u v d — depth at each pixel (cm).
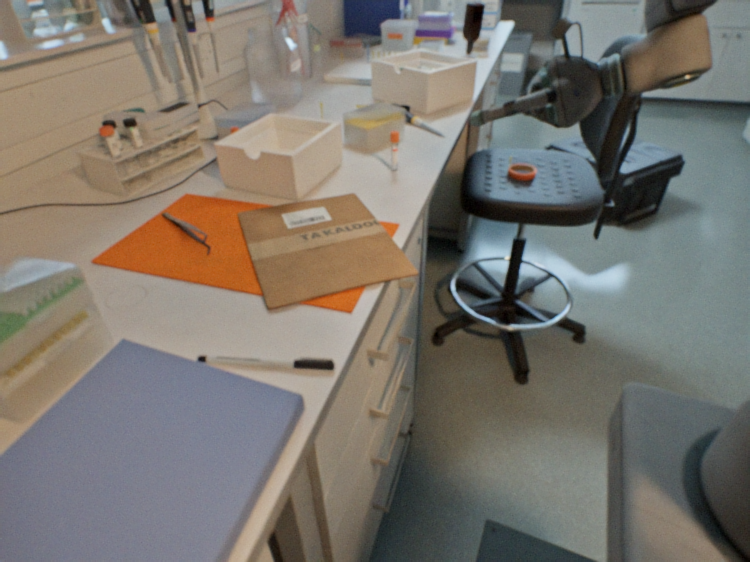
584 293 206.4
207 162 100.9
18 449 39.8
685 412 46.6
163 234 76.3
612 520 42.6
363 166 98.1
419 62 141.1
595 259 227.4
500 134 367.5
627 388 49.7
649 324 189.8
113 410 43.5
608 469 48.2
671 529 37.6
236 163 86.0
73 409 43.2
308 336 57.0
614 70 71.3
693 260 225.4
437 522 127.8
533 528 126.2
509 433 149.8
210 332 57.8
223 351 55.2
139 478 38.9
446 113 125.4
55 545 34.5
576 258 228.3
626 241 239.9
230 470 40.1
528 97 74.0
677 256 228.3
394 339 77.5
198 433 42.5
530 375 169.1
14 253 73.0
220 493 38.6
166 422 43.1
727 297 202.8
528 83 485.5
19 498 36.8
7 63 81.4
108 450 40.5
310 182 88.1
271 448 42.2
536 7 457.2
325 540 74.4
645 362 173.4
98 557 34.2
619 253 231.2
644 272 218.2
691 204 270.2
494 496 133.3
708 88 394.4
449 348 180.5
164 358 48.7
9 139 86.7
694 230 247.3
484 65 168.2
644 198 257.8
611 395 161.4
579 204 133.9
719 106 404.0
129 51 108.4
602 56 142.4
